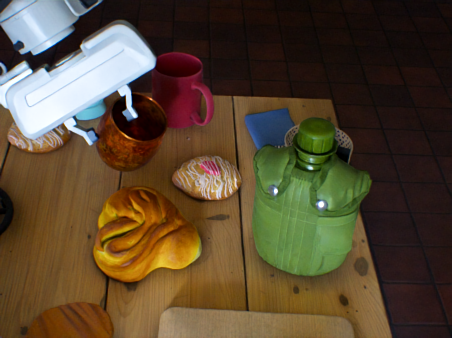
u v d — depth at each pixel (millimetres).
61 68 966
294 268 990
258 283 991
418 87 3160
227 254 1029
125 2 3587
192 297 964
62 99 992
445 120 2978
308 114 1310
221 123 1271
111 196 1047
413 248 2390
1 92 994
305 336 898
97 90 993
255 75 3147
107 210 1027
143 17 3481
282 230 960
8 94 983
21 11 926
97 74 986
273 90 3065
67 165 1156
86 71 986
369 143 2821
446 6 3792
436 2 3821
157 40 3322
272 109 1315
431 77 3232
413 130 2908
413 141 2850
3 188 1104
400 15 3678
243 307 956
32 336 867
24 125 997
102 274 984
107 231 985
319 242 937
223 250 1034
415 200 2577
